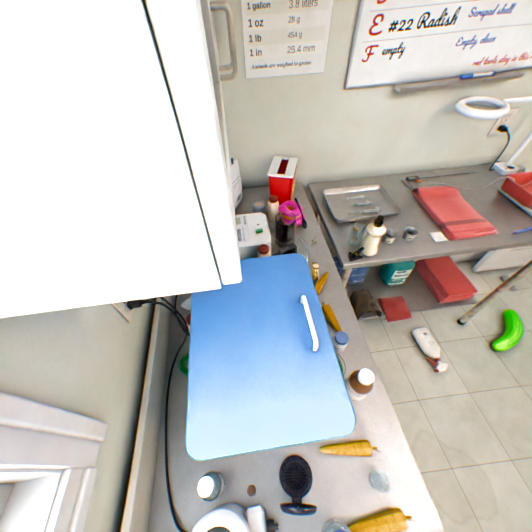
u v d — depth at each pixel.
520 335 1.653
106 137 0.138
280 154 1.227
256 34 0.883
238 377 0.530
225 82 0.976
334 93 1.055
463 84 1.044
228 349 0.568
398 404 1.493
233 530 0.461
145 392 0.633
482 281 2.000
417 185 1.304
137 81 0.121
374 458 0.617
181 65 0.120
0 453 0.300
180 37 0.113
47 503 0.371
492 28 0.960
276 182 1.096
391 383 1.564
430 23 0.922
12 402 0.312
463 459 1.335
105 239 0.191
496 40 0.990
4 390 0.323
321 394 0.504
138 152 0.146
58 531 0.366
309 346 0.565
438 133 1.252
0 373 0.320
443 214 1.127
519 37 0.994
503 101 1.041
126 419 0.584
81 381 0.455
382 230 0.928
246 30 0.872
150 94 0.126
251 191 1.305
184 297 0.922
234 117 1.074
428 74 1.041
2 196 0.156
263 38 0.893
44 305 0.241
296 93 1.037
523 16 0.946
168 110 0.132
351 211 1.190
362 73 1.005
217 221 0.195
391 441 0.637
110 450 0.514
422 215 1.162
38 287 0.221
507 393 1.515
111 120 0.132
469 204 1.197
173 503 0.582
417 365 1.625
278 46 0.915
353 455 0.608
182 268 0.227
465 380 1.563
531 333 1.733
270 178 1.087
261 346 0.569
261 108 1.062
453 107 1.168
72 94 0.122
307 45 0.924
